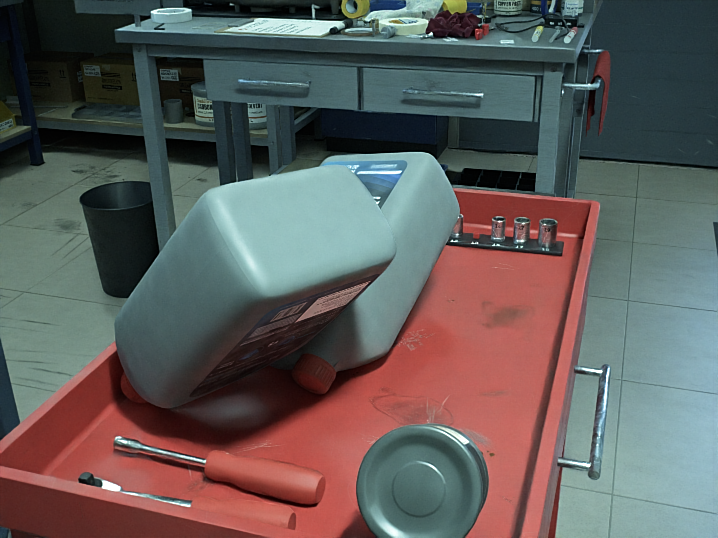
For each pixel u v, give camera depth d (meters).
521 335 0.967
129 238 2.732
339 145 4.237
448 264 1.142
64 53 4.580
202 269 0.658
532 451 0.775
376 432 0.806
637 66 3.816
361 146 4.203
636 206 3.508
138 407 0.850
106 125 4.103
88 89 4.425
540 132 2.120
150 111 2.443
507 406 0.841
